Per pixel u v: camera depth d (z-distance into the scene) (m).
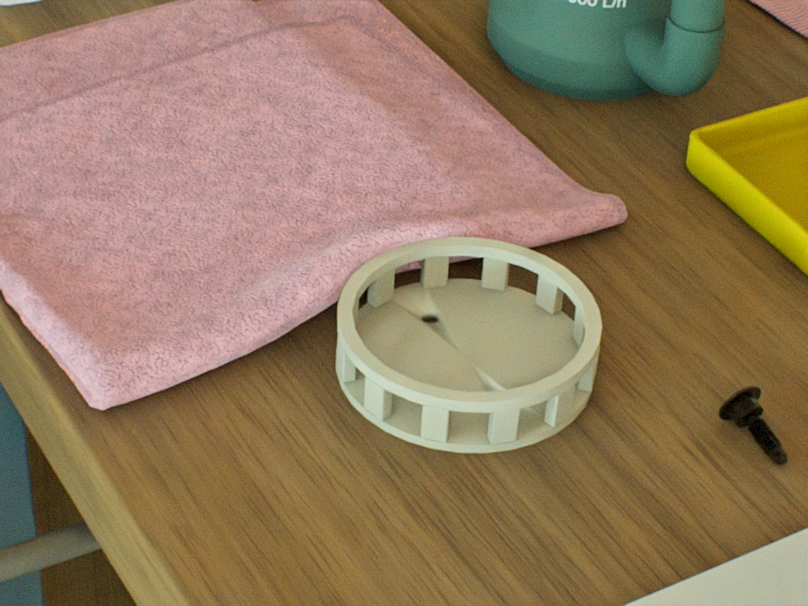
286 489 0.555
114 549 0.563
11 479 1.008
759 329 0.623
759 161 0.695
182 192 0.651
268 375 0.593
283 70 0.714
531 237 0.637
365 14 0.762
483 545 0.541
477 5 0.777
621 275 0.642
